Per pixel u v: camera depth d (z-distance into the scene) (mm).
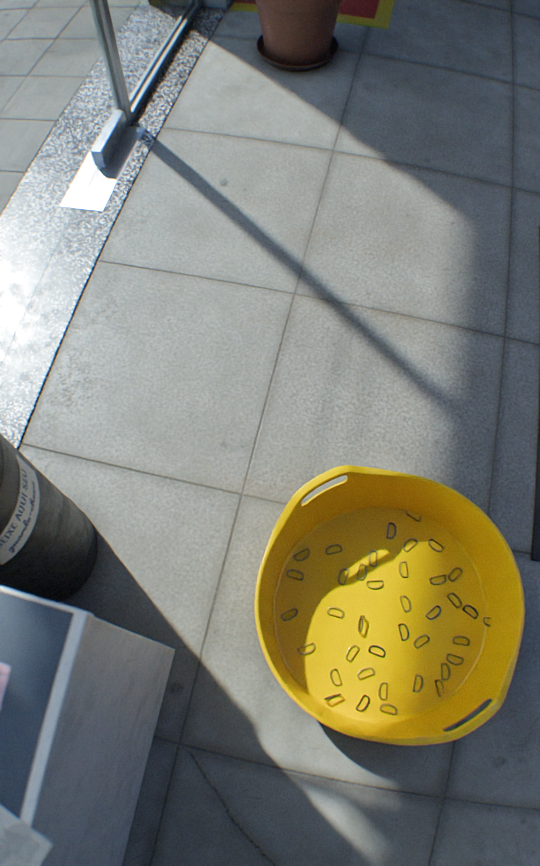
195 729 993
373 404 1224
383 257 1362
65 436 1193
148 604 1073
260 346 1271
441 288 1332
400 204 1424
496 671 942
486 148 1509
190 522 1131
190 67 1623
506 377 1250
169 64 1630
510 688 1019
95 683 587
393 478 1044
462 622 1061
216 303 1311
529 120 1561
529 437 1200
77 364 1254
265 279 1336
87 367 1251
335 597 1078
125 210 1413
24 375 1241
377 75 1617
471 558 1102
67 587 1028
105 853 727
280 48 1560
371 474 1030
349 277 1339
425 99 1580
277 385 1238
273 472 1169
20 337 1275
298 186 1442
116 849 788
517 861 901
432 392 1235
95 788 641
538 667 1032
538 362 1265
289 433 1199
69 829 563
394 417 1214
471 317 1304
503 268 1357
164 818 934
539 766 966
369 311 1306
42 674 505
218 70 1621
